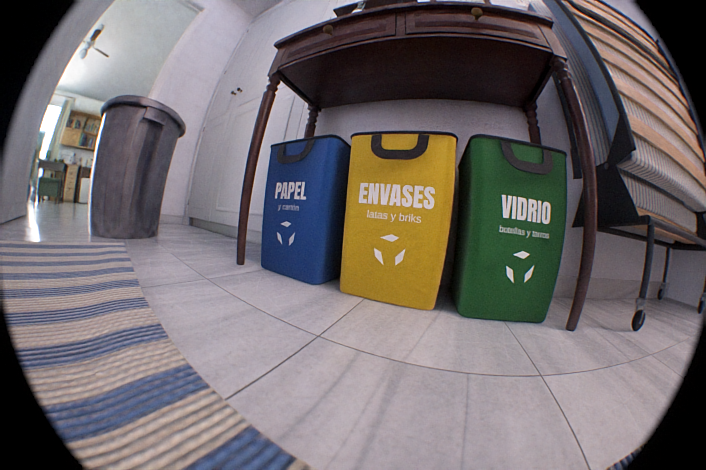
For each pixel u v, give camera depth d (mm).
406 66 447
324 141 446
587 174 203
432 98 578
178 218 1258
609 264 326
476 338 249
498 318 304
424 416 115
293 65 476
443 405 126
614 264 312
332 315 314
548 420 66
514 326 274
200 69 1071
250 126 974
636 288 223
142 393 57
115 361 63
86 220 484
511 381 138
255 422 91
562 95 349
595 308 269
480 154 319
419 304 368
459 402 126
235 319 237
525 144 280
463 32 280
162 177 610
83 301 87
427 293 362
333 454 77
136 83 1680
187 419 62
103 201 347
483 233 320
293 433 91
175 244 585
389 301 391
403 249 381
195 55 959
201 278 349
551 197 265
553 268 263
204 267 425
